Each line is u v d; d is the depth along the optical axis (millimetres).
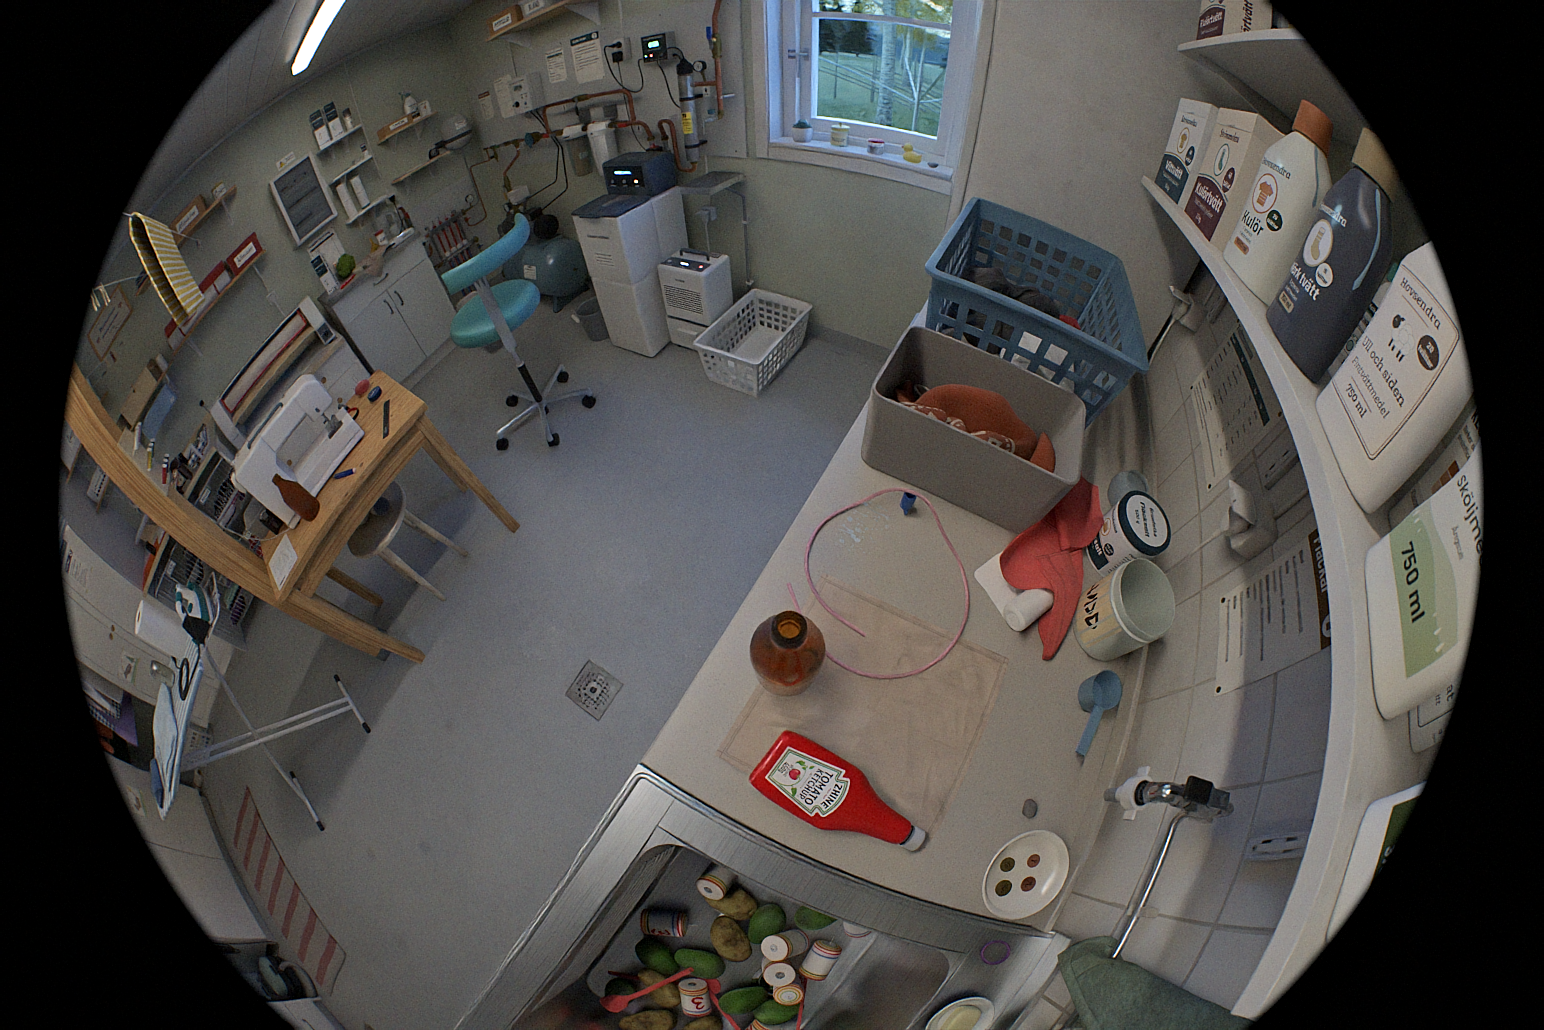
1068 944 259
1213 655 358
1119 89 390
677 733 478
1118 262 664
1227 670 316
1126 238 649
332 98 746
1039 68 457
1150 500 507
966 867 374
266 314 1179
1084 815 383
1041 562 538
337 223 1347
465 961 698
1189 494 554
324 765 1021
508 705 1284
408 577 1456
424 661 1342
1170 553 563
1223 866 154
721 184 1468
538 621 1452
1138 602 494
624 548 1605
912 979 332
